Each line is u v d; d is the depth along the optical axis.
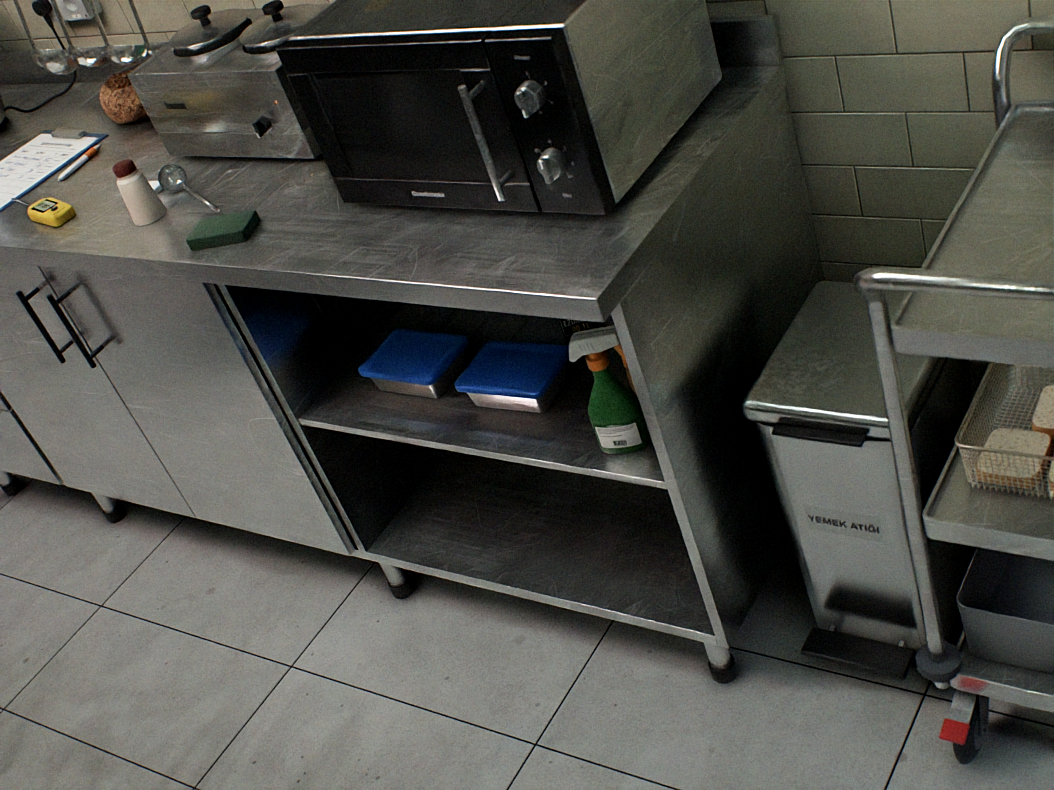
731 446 2.116
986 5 1.891
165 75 2.363
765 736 2.215
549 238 1.886
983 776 2.043
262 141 2.349
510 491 2.641
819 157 2.207
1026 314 1.548
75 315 2.530
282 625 2.780
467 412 2.284
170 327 2.379
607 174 1.850
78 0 2.847
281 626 2.778
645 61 1.893
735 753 2.207
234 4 2.674
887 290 2.097
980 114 2.008
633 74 1.870
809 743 2.180
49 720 2.761
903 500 1.773
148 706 2.707
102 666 2.845
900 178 2.155
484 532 2.568
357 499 2.585
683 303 1.926
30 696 2.838
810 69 2.105
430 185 2.002
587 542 2.462
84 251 2.321
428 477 2.753
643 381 1.860
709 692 2.320
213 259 2.148
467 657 2.554
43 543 3.269
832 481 2.009
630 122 1.879
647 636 2.462
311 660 2.673
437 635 2.624
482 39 1.766
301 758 2.477
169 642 2.842
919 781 2.068
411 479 2.715
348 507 2.566
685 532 2.047
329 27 1.972
